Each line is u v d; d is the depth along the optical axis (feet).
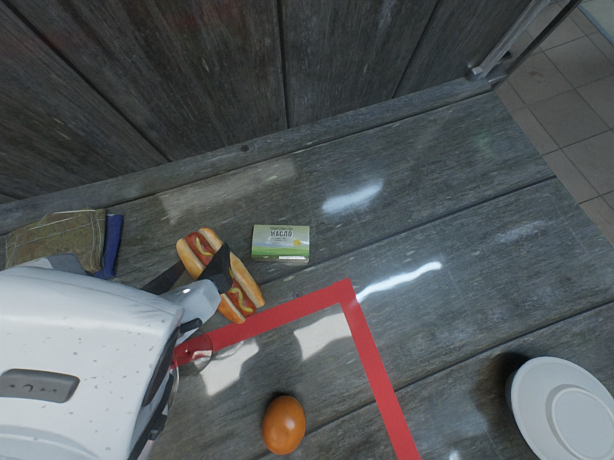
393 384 1.205
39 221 1.338
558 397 1.044
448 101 1.706
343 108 1.600
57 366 0.277
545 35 3.570
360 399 1.182
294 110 1.456
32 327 0.269
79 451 0.286
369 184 1.505
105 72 0.943
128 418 0.302
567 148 4.466
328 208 1.450
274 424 1.002
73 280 0.301
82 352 0.281
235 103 1.258
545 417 1.034
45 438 0.275
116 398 0.295
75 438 0.288
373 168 1.537
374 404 1.178
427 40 1.343
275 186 1.477
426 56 1.447
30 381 0.268
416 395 1.196
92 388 0.287
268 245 1.255
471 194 1.512
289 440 0.984
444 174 1.545
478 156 1.591
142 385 0.303
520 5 1.387
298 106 1.437
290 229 1.284
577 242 1.449
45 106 0.991
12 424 0.272
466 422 1.176
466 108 1.694
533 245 1.434
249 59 1.073
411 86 1.646
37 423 0.277
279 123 1.515
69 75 0.920
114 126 1.151
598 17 5.357
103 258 1.258
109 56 0.902
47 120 1.042
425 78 1.625
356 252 1.383
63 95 0.973
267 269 1.337
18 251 1.269
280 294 1.303
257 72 1.142
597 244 1.449
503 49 1.573
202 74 1.062
